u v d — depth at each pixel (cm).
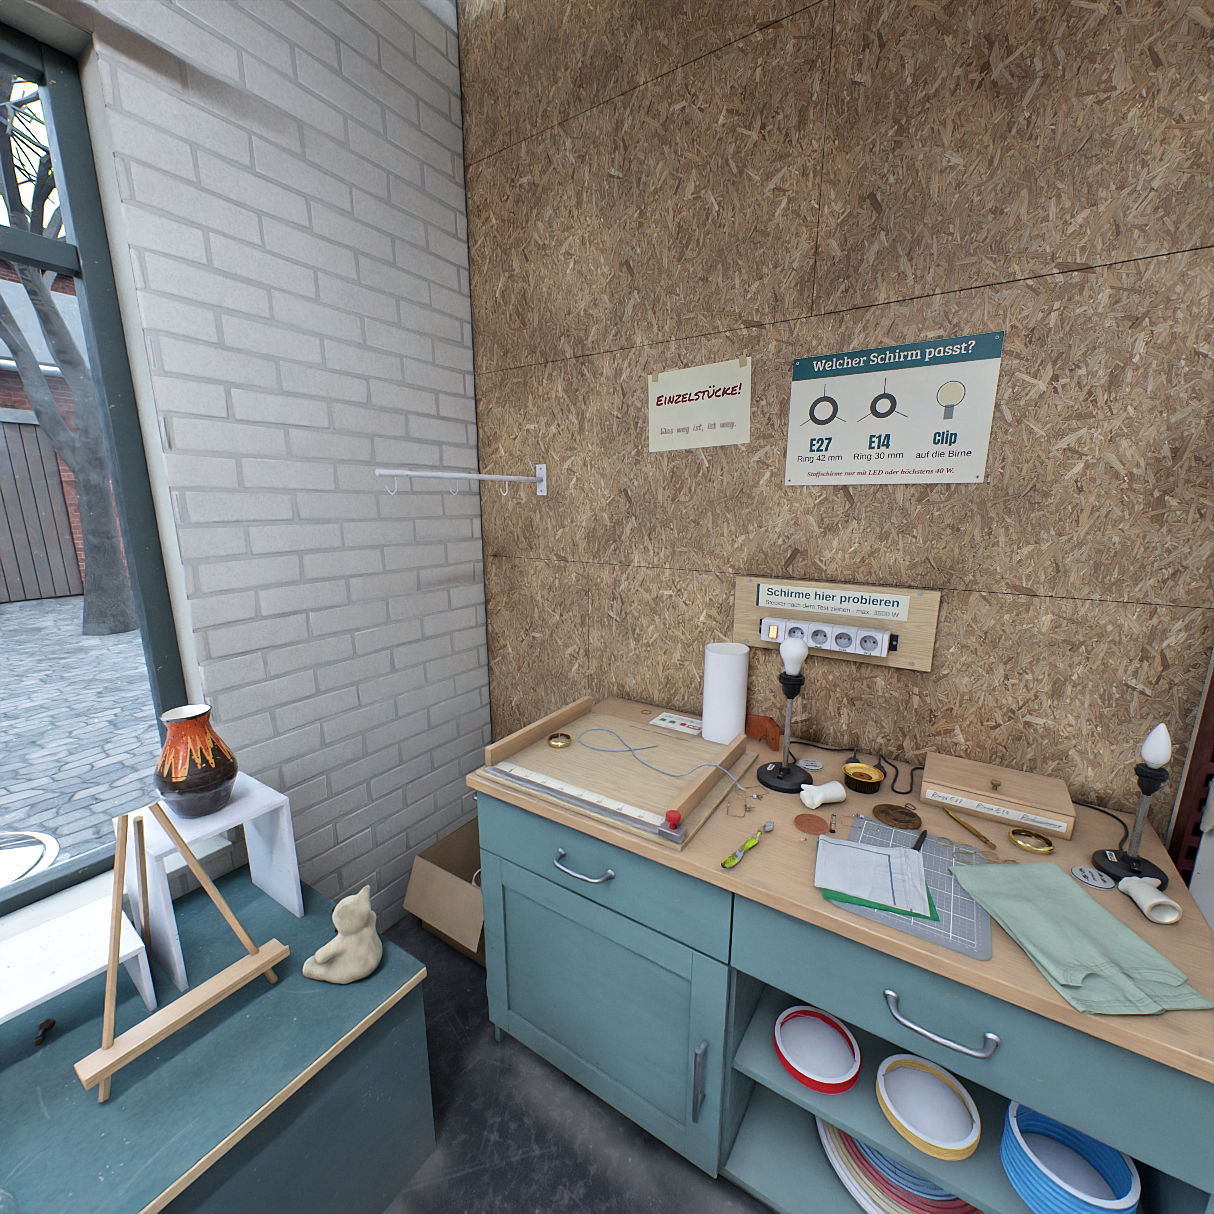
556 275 164.7
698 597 158.1
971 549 120.2
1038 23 100.3
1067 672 114.9
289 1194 93.5
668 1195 114.9
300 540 146.2
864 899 87.4
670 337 148.8
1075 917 83.4
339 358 149.4
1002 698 122.0
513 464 187.1
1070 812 102.6
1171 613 104.6
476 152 172.5
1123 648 109.3
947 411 117.9
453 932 166.1
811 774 128.7
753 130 128.9
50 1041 96.1
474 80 168.2
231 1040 96.2
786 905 88.8
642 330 152.9
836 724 143.1
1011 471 114.0
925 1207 102.8
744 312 137.2
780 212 128.8
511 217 169.8
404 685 180.2
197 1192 80.7
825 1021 114.0
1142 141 95.9
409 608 178.2
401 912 190.3
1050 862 93.7
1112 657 110.5
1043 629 115.8
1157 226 96.7
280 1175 91.7
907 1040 83.8
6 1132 82.3
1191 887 103.4
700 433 149.0
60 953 97.7
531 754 136.3
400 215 159.6
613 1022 120.0
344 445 153.5
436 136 166.4
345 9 140.4
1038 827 105.8
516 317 175.5
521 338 175.9
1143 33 93.7
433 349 174.7
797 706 147.9
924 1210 102.3
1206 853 101.4
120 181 108.6
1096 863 95.7
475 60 166.7
